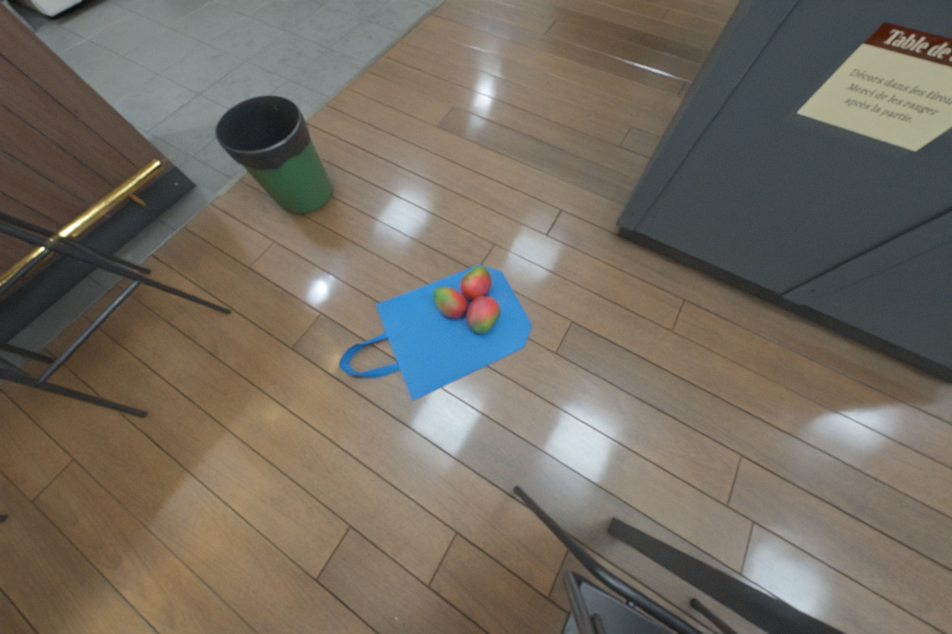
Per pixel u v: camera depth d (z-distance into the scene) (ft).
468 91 4.965
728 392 3.178
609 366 3.293
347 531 2.778
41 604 2.604
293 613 2.563
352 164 4.409
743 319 3.471
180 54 5.418
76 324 3.548
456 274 3.714
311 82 5.093
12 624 2.559
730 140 2.419
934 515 2.762
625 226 3.557
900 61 1.726
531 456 2.979
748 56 1.994
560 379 3.249
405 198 4.170
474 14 5.766
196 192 4.252
